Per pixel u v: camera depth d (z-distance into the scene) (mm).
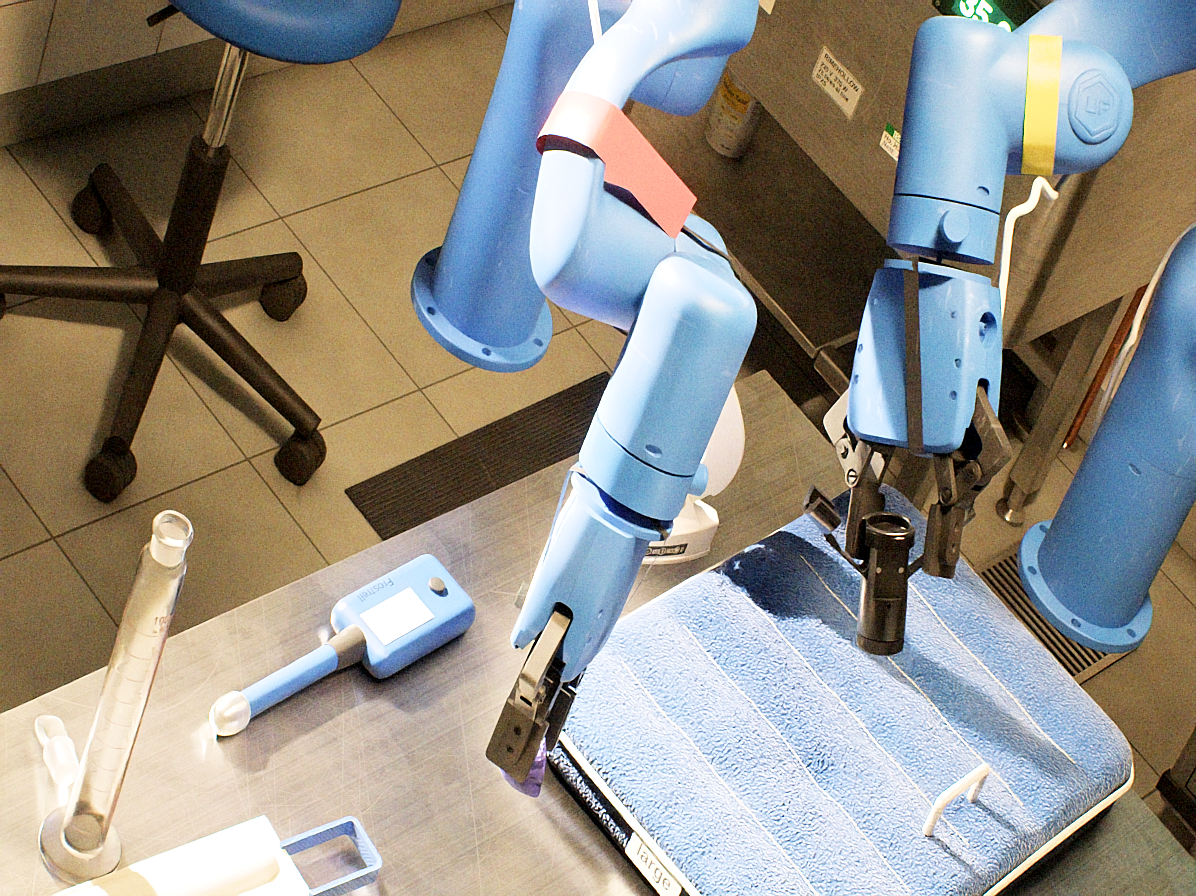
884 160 3711
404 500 3723
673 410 1927
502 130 2377
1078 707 2382
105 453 3516
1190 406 2418
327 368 3838
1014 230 3595
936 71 2019
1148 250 3828
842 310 3972
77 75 3902
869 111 3712
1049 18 2149
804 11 3750
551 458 3883
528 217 2400
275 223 3989
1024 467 4130
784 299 3938
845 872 2162
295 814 2071
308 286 3930
